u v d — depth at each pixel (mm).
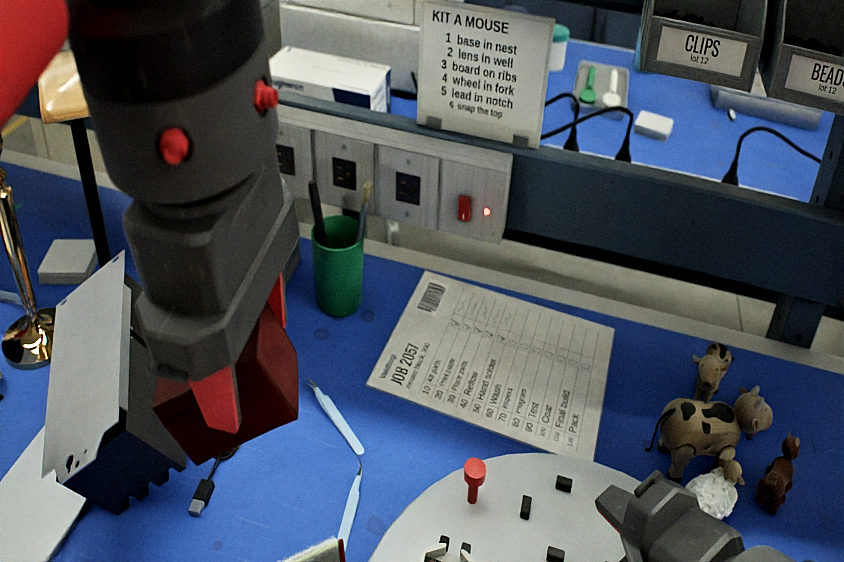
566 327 908
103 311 662
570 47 1733
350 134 886
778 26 597
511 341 882
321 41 1453
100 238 744
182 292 338
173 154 290
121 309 649
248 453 734
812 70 585
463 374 834
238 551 650
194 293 336
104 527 658
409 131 902
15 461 705
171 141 286
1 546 623
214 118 293
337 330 882
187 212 324
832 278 822
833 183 801
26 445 721
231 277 344
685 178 841
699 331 922
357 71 1323
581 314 931
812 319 887
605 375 846
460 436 766
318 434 757
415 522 643
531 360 858
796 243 817
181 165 297
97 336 649
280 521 676
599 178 855
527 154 869
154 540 652
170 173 298
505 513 656
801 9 682
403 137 888
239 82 296
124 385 609
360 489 708
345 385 813
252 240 362
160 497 688
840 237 797
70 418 616
